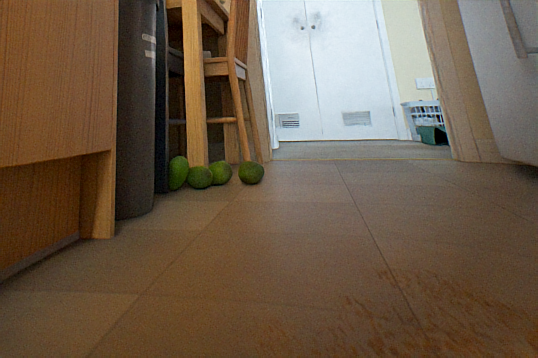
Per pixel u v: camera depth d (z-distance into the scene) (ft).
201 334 1.360
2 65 1.792
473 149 5.975
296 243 2.258
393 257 2.021
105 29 2.752
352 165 5.764
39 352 1.349
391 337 1.359
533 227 2.714
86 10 2.538
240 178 4.361
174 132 7.229
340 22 12.651
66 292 1.749
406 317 1.478
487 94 5.177
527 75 4.251
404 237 2.336
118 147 3.090
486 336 1.441
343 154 7.502
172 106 7.363
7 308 1.664
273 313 1.478
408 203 3.205
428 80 11.503
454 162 5.860
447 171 4.954
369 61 12.138
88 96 2.446
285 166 5.892
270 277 1.794
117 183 3.025
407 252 2.094
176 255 2.134
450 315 1.526
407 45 11.980
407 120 11.272
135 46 3.363
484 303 1.645
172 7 5.240
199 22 5.123
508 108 4.727
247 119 6.441
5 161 1.748
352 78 12.137
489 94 5.124
